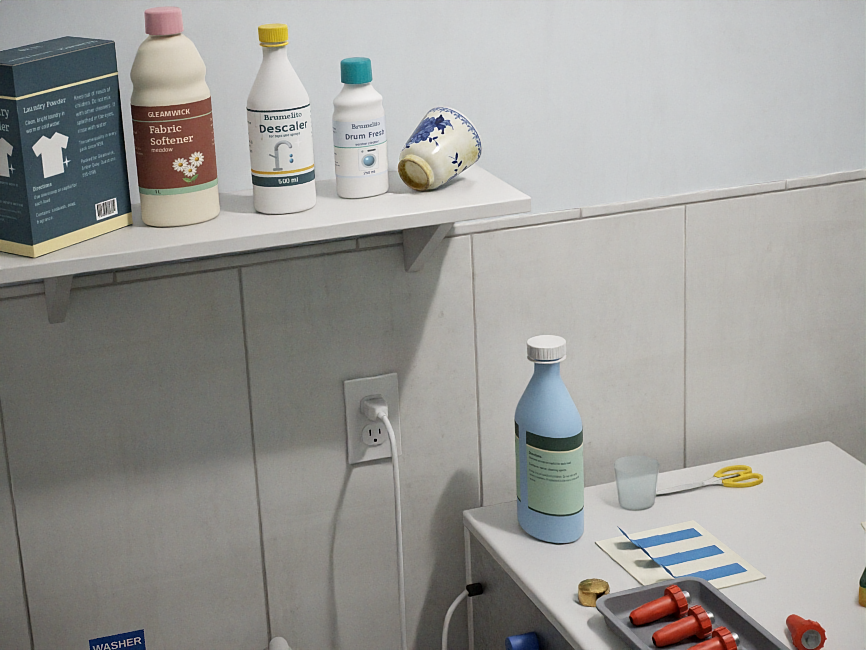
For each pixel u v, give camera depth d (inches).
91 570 87.27
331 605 92.41
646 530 88.05
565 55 88.02
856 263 97.26
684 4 89.40
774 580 82.46
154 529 87.77
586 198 90.73
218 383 86.65
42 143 74.08
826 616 79.00
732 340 95.99
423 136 81.84
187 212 78.38
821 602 80.25
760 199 94.00
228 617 90.59
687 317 94.61
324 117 84.75
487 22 86.12
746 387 97.19
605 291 92.45
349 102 80.41
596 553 85.88
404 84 85.62
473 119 87.36
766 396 97.81
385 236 87.35
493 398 92.06
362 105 80.53
